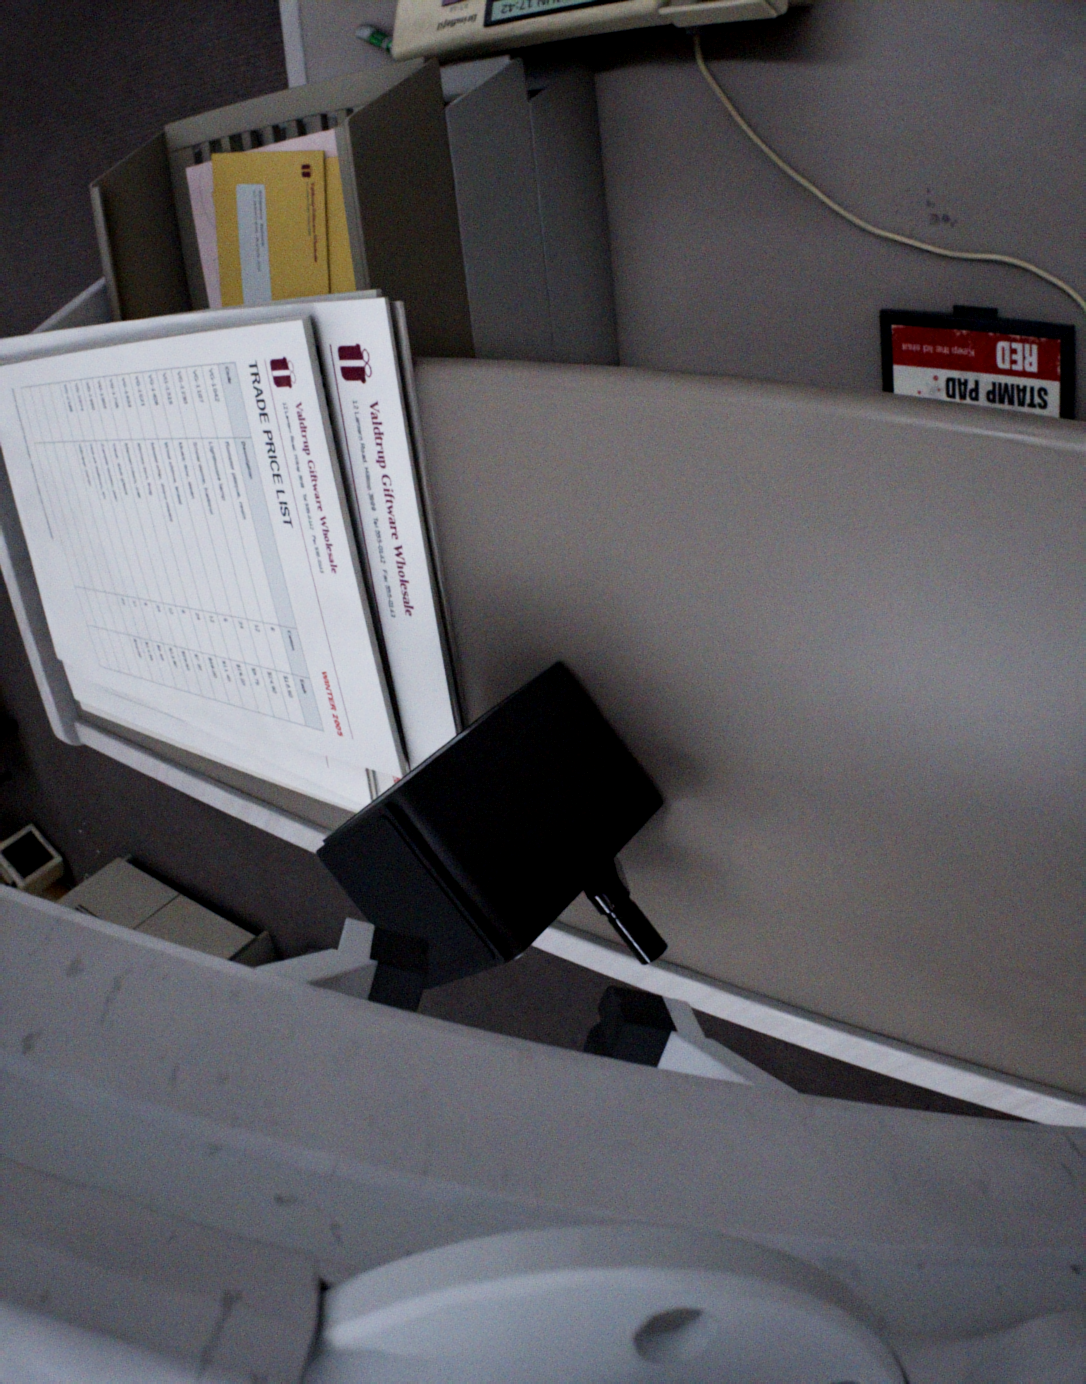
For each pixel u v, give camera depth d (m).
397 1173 0.094
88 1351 0.059
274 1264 0.075
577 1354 0.069
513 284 0.624
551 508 0.395
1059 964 0.350
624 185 0.670
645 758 0.425
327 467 0.425
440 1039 0.123
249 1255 0.075
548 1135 0.109
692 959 0.463
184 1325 0.064
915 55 0.517
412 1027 0.124
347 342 0.401
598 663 0.416
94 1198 0.074
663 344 0.714
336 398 0.418
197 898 3.387
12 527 0.651
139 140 1.954
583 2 0.516
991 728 0.329
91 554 0.573
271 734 0.540
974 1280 0.100
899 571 0.325
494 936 0.355
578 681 0.427
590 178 0.663
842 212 0.592
